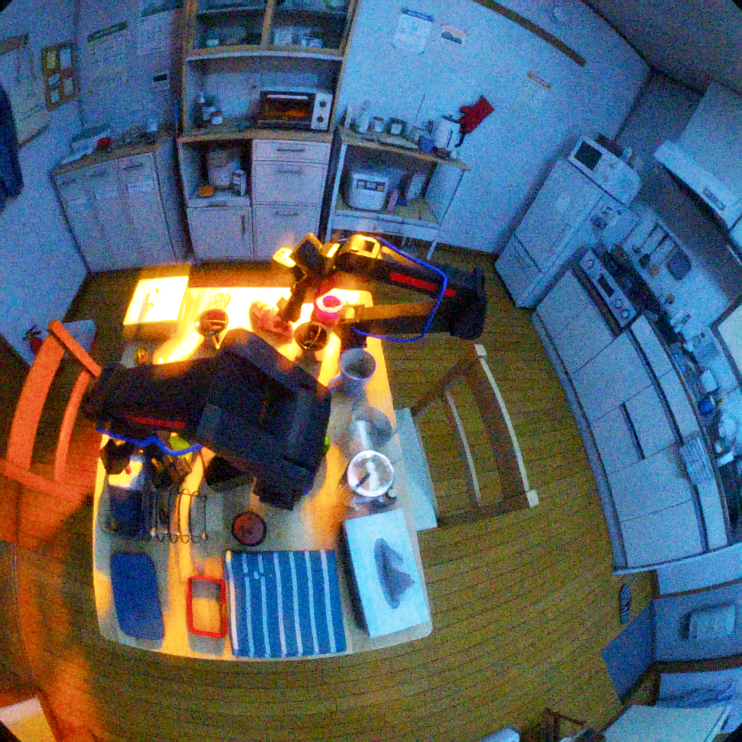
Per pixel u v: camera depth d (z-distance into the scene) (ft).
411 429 3.136
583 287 5.381
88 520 2.656
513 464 1.989
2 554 1.489
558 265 6.030
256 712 1.930
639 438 4.042
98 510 1.307
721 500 2.126
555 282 6.550
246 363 0.736
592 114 4.213
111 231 4.061
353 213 5.202
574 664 2.778
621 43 2.263
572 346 5.805
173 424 0.692
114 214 3.805
